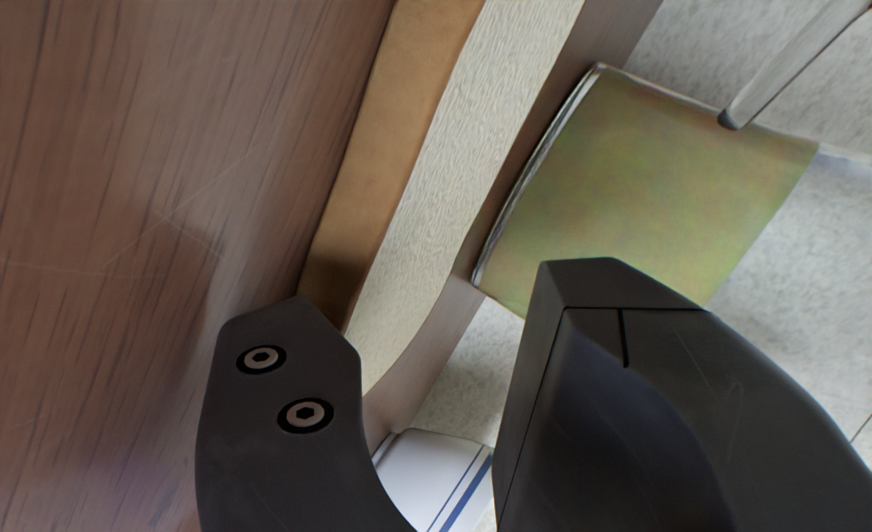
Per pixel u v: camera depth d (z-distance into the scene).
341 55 0.120
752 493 0.090
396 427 0.494
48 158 0.076
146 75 0.082
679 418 0.099
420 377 0.453
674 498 0.103
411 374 0.409
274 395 0.111
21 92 0.069
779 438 0.095
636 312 0.117
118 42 0.076
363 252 0.150
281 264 0.146
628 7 0.351
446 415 0.593
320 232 0.151
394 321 0.208
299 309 0.128
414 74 0.130
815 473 0.091
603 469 0.120
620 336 0.112
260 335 0.124
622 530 0.120
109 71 0.077
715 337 0.110
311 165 0.133
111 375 0.111
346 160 0.143
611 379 0.110
